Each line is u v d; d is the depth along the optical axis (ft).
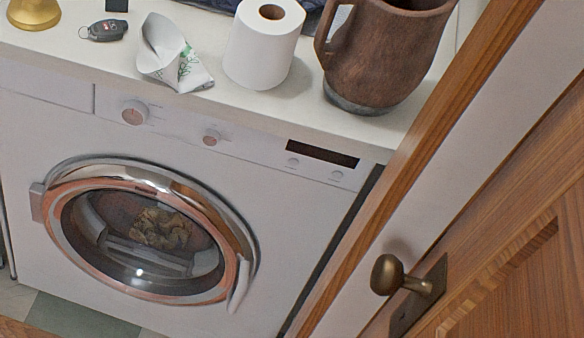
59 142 4.033
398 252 2.815
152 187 3.795
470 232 2.362
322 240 3.831
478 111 2.153
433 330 2.455
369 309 3.210
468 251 2.327
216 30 3.299
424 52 2.645
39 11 3.260
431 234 2.660
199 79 2.998
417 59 2.659
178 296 4.691
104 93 3.528
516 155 2.189
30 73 3.623
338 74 2.834
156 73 2.906
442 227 2.608
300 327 3.600
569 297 1.656
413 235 2.702
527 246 1.967
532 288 1.911
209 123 3.412
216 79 3.068
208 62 3.143
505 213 2.130
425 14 2.500
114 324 5.687
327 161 3.313
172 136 3.593
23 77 3.670
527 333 1.865
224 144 3.492
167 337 5.628
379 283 2.550
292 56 2.997
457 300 2.311
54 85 3.626
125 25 3.230
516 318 1.948
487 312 2.140
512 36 1.928
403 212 2.621
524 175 2.084
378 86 2.745
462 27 3.300
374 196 2.766
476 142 2.247
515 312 1.964
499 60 2.008
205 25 3.322
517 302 1.970
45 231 4.952
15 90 3.783
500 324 2.031
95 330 5.645
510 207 2.108
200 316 5.080
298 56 3.191
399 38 2.585
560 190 1.841
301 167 3.415
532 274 1.934
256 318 4.789
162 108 3.453
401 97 2.820
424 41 2.598
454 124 2.230
